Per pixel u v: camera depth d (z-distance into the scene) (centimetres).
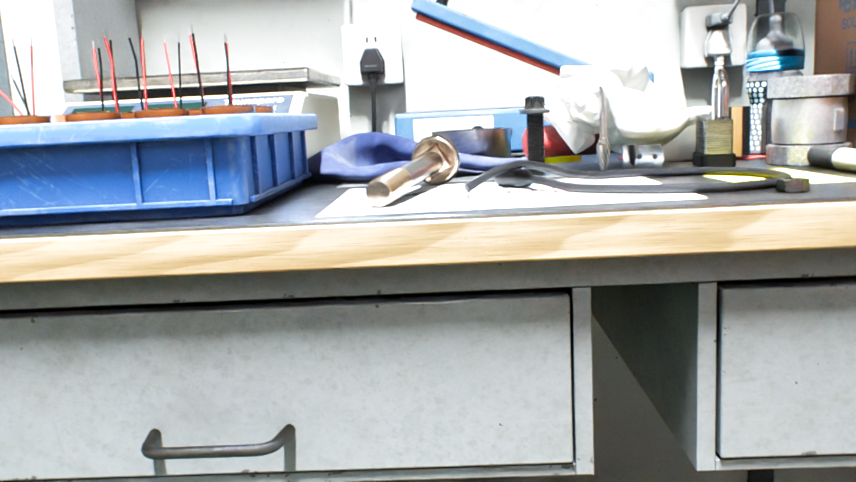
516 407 48.5
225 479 50.4
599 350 119.3
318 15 112.5
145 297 48.6
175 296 48.5
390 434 49.1
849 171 56.9
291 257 44.8
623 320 70.4
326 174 68.7
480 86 113.4
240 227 44.8
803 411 48.0
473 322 47.7
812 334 47.1
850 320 46.9
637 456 122.0
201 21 113.2
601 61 112.2
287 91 93.6
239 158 47.8
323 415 49.0
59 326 48.7
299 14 112.5
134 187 47.9
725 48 105.1
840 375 47.5
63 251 45.2
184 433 49.6
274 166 55.3
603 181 58.5
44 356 49.0
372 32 108.7
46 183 47.9
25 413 49.7
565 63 95.5
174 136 46.1
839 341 47.2
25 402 49.6
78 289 48.6
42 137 46.2
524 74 112.9
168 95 89.2
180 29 113.4
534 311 47.5
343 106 114.5
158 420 49.5
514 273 47.5
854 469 121.1
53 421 49.7
